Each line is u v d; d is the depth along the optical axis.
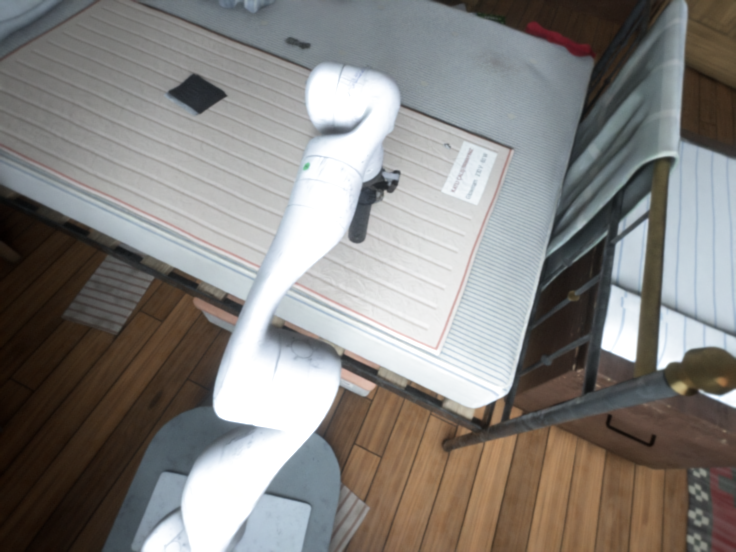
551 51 1.406
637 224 0.680
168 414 1.213
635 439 1.027
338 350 1.022
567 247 1.029
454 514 1.160
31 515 1.060
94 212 0.967
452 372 0.826
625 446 1.172
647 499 1.233
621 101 0.959
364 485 1.173
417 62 1.296
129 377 1.254
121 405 1.212
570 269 1.239
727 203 1.198
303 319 0.946
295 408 0.338
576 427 1.214
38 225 1.482
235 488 0.415
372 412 1.276
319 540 0.847
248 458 0.414
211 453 0.442
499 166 1.092
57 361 1.255
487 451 1.253
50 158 0.952
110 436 1.171
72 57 1.134
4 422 1.159
